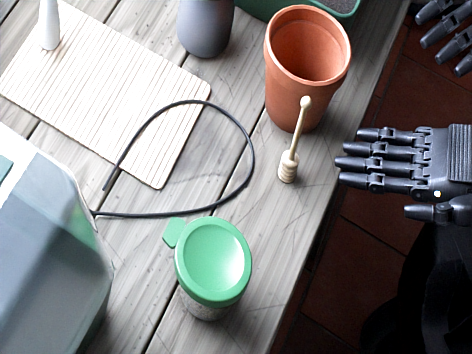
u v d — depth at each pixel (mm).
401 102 2296
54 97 1119
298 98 1062
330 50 1108
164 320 970
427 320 1596
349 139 1116
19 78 1131
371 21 1227
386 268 2032
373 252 2053
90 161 1075
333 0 1182
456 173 966
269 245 1028
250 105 1135
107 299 936
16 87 1123
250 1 1202
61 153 1078
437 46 2408
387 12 1238
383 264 2037
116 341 953
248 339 964
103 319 966
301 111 1013
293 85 1047
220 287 935
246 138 1108
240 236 967
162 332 962
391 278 2019
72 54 1158
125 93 1129
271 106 1108
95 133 1093
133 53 1165
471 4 1030
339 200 2123
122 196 1051
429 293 1596
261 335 967
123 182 1061
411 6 2377
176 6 1219
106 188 1056
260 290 996
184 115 1116
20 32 1177
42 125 1099
